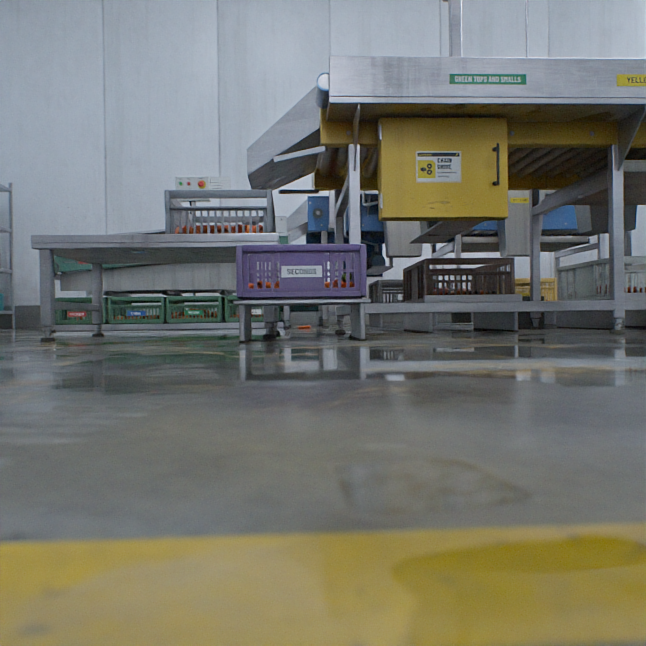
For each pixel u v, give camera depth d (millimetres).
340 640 140
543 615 150
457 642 139
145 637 143
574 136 2242
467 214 2150
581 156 2647
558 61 2039
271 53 6362
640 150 2588
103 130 6279
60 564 186
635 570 176
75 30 6257
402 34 6432
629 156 2676
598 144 2250
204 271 4457
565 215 4488
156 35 6300
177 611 155
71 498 255
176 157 6319
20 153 6237
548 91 2038
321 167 2810
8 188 5919
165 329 4406
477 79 2025
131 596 164
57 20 6247
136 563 186
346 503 243
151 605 159
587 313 2967
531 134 2233
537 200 3021
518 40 6496
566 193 2638
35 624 149
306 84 6383
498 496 250
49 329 2249
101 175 6281
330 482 274
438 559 186
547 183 3014
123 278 4427
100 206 6282
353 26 6405
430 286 2684
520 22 6496
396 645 138
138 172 6300
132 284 4431
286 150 2307
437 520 221
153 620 151
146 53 6296
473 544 198
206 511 235
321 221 4395
